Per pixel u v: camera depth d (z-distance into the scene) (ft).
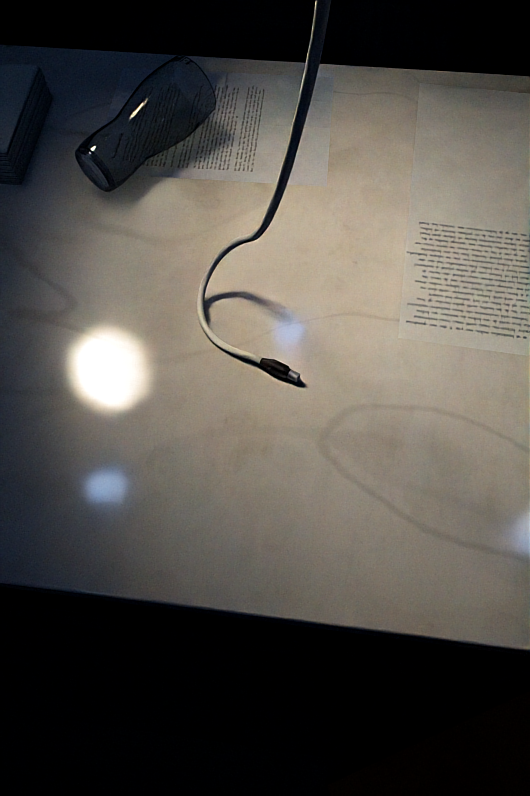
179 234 2.158
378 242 2.123
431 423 1.785
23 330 1.971
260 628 3.773
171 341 1.940
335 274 2.058
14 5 7.407
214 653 4.086
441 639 1.505
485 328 1.941
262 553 1.611
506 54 7.155
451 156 2.322
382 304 1.995
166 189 2.267
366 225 2.162
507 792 3.648
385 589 1.561
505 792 3.648
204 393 1.847
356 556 1.603
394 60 7.140
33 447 1.771
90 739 3.857
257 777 3.742
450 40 7.306
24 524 1.661
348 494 1.685
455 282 2.031
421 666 4.024
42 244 2.148
